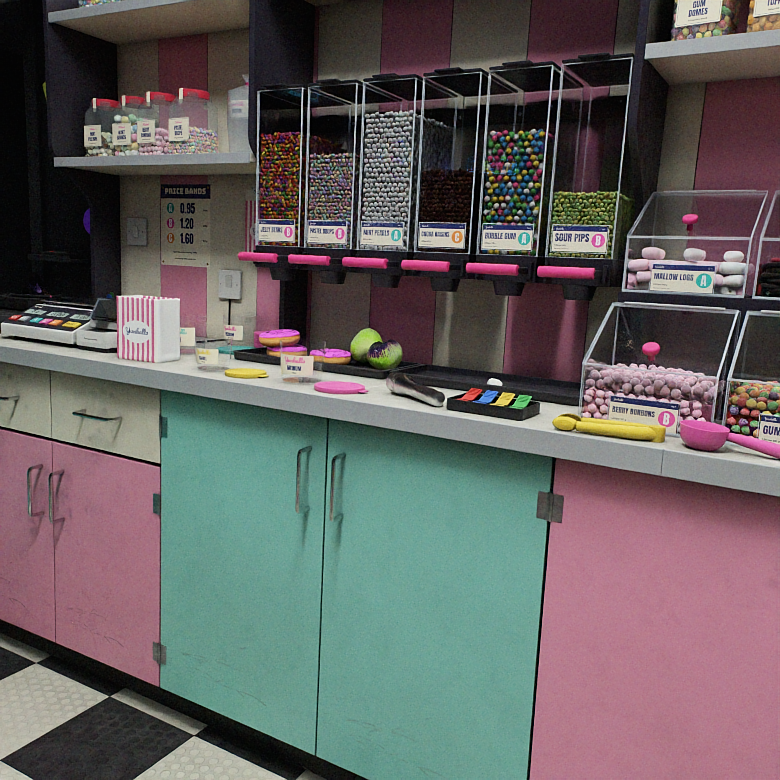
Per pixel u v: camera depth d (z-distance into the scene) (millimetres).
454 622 1433
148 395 1776
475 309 1926
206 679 1791
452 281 1701
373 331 1879
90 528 1939
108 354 1910
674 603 1223
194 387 1646
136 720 1916
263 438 1616
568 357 1820
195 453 1722
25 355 1924
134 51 2403
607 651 1289
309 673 1629
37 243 2753
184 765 1758
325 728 1624
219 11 2045
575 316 1799
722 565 1180
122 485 1859
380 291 2060
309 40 2052
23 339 2124
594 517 1272
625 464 1197
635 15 1658
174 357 1851
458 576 1416
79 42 2324
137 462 1823
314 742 1644
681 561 1210
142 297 1898
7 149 3687
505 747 1410
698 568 1198
